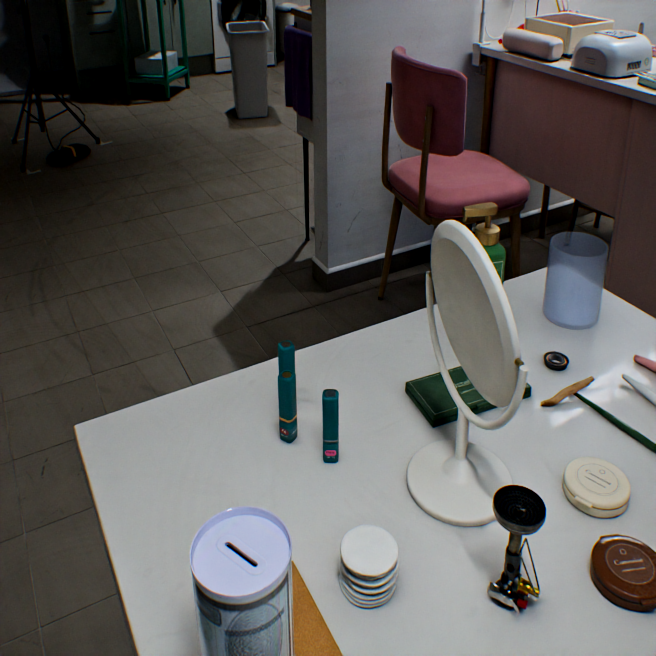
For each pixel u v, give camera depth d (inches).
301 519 29.15
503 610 25.37
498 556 27.39
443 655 23.94
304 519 29.15
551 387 36.40
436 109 88.46
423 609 25.46
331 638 24.36
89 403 91.45
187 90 229.33
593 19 105.02
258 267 122.97
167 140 184.87
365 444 32.96
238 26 204.35
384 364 38.38
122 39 214.95
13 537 72.86
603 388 36.25
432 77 87.37
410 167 101.15
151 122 199.13
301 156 172.38
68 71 239.60
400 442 33.03
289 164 167.79
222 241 132.17
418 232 120.75
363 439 33.26
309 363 38.58
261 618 20.75
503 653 23.96
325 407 30.81
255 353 100.55
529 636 24.48
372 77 106.45
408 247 120.51
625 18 128.11
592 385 36.48
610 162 95.14
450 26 110.28
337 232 112.57
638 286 93.25
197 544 22.13
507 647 24.14
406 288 115.76
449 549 27.72
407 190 97.52
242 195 151.58
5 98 224.60
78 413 89.75
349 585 25.66
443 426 33.95
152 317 109.37
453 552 27.59
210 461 32.17
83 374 96.91
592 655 23.84
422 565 27.09
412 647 24.20
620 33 93.32
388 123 100.59
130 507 29.87
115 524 29.09
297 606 25.46
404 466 31.68
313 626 24.76
